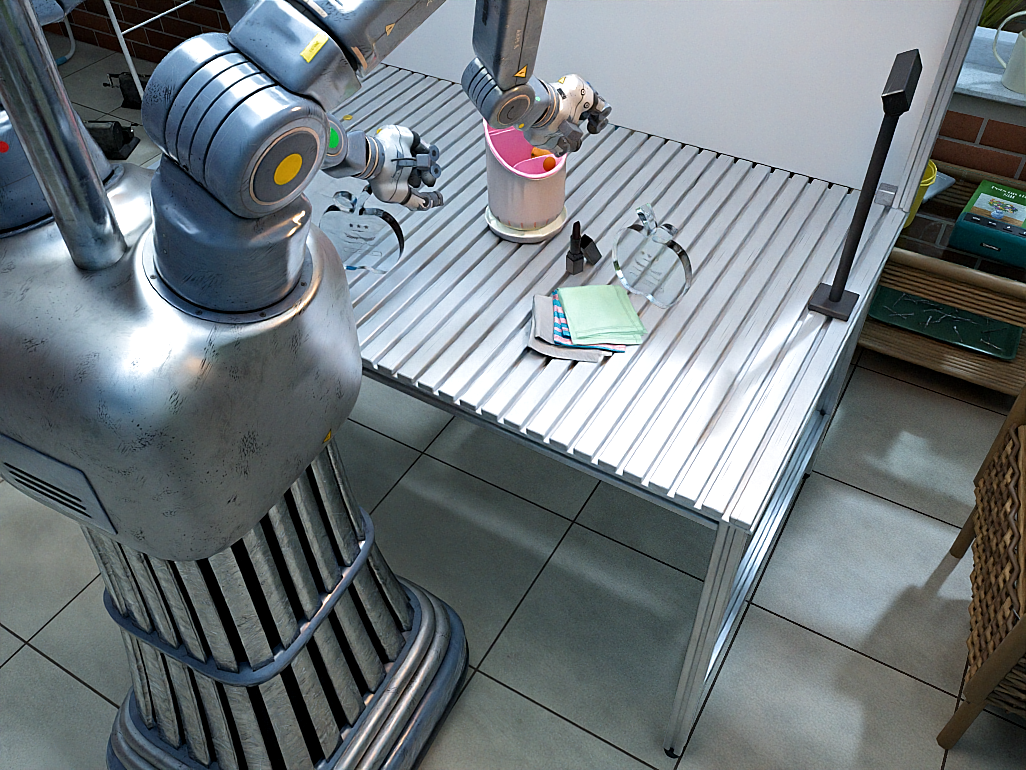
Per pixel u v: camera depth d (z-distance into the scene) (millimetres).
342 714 1360
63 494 873
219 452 831
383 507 1951
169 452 787
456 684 1573
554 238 1454
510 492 1976
